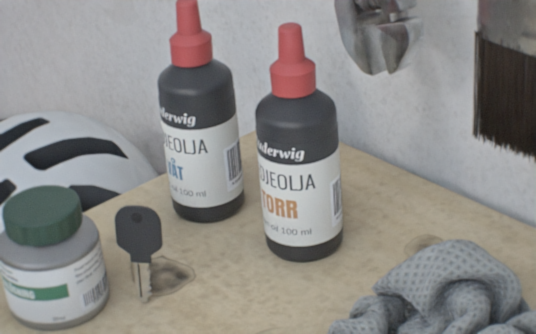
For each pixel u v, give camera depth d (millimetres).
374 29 644
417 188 687
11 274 579
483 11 563
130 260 595
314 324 582
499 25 557
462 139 693
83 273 583
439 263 543
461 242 549
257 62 819
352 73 747
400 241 640
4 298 618
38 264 571
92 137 845
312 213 613
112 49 963
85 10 973
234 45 832
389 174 704
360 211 670
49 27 1033
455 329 519
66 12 999
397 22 615
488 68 573
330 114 597
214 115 639
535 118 563
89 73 1008
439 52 681
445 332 519
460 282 548
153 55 918
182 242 655
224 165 656
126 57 950
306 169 600
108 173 829
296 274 620
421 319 550
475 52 577
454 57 673
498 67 567
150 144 973
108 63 976
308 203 610
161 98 643
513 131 576
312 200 610
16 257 575
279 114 592
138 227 586
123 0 921
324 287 608
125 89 971
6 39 1110
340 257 631
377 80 731
